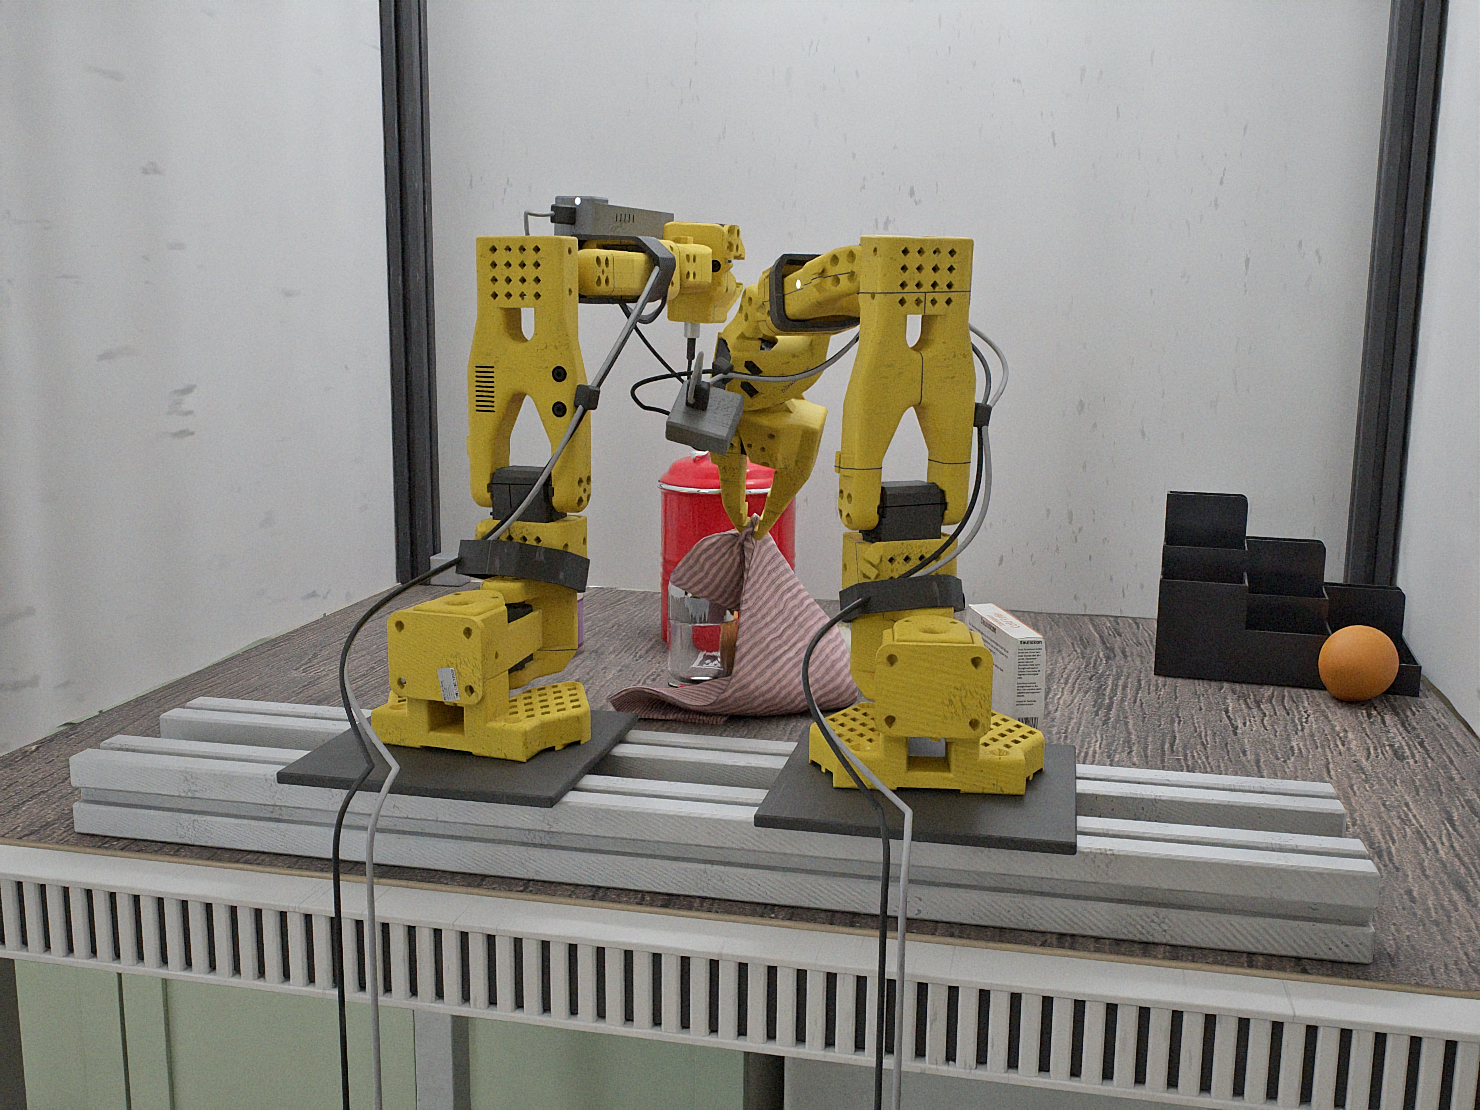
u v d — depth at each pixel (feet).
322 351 3.959
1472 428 3.164
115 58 3.037
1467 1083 1.811
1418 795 2.625
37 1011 5.921
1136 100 3.840
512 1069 5.446
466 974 2.114
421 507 4.368
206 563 3.436
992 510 4.113
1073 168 3.896
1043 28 3.857
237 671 3.406
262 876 2.245
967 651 2.094
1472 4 3.292
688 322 3.253
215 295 3.433
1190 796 2.218
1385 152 3.628
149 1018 5.764
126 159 3.086
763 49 4.026
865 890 2.091
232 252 3.509
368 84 4.115
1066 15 3.836
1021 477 4.073
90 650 3.045
